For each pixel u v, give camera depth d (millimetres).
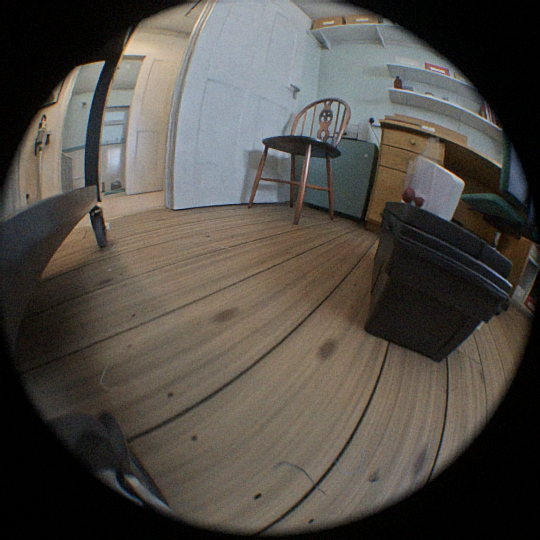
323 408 139
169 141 705
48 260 62
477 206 381
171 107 602
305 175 712
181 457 74
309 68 962
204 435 102
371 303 288
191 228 596
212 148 806
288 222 820
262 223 745
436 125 620
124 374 132
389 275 189
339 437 105
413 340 196
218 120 733
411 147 599
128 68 926
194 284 313
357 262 501
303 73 965
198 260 396
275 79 753
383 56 524
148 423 94
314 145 666
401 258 172
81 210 159
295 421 127
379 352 208
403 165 680
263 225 718
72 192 117
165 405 119
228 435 107
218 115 714
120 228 545
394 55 437
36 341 82
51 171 645
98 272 283
